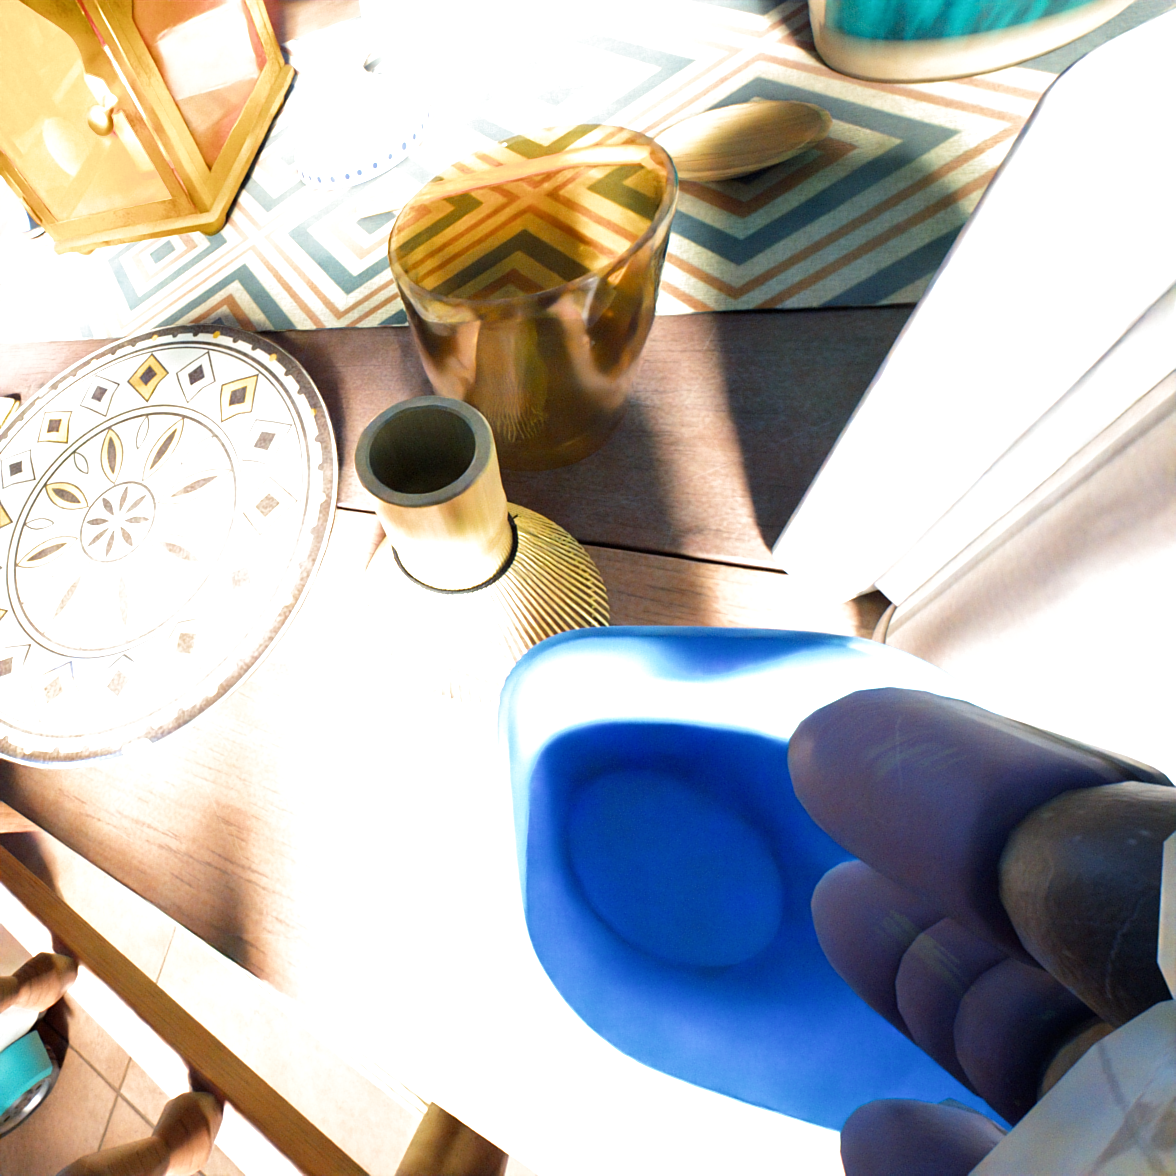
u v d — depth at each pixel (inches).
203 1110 10.33
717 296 8.87
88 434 14.03
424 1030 6.59
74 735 9.64
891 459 4.77
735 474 7.74
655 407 8.61
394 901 7.27
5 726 10.38
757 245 8.96
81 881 39.38
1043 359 3.51
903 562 5.74
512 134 12.54
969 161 8.13
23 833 43.15
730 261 9.03
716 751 5.66
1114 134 2.76
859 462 5.09
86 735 9.53
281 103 17.39
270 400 11.21
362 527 9.89
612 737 5.97
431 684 7.80
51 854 41.32
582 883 6.44
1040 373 3.59
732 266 8.98
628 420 8.70
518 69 13.44
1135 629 3.47
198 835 8.75
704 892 6.02
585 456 8.59
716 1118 5.39
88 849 9.45
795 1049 3.89
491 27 14.66
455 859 7.19
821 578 6.31
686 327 8.95
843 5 8.70
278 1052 30.23
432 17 16.10
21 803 10.45
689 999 4.70
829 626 6.61
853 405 7.49
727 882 5.98
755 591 7.06
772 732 4.86
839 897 2.16
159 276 16.36
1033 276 3.31
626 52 12.12
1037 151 3.05
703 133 9.95
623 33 12.42
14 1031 32.31
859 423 4.90
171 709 9.03
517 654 7.02
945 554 5.25
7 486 14.05
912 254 7.92
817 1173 5.02
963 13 7.91
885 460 4.83
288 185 15.52
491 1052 6.26
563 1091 5.90
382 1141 26.94
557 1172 5.67
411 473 6.59
